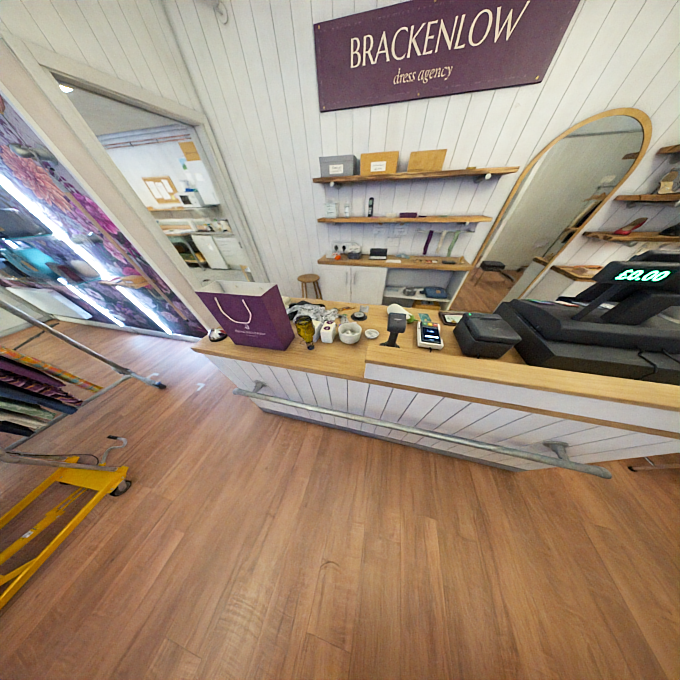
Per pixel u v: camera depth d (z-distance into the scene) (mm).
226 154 1672
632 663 639
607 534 879
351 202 1727
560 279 1634
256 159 1649
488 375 456
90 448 1250
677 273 432
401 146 1385
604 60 981
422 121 1274
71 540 908
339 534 901
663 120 1068
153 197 4019
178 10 1169
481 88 1116
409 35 1044
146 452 1221
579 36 950
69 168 938
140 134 3198
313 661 656
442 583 780
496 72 1066
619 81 1013
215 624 718
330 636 692
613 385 424
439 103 1202
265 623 717
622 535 875
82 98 2172
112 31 996
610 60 978
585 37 949
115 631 712
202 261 4354
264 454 1193
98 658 670
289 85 1291
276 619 723
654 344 543
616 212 1382
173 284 1494
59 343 2218
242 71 1293
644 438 536
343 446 1220
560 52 993
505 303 828
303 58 1194
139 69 1115
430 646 672
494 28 975
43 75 826
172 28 1225
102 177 1048
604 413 471
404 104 1238
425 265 1677
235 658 664
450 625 704
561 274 1632
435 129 1287
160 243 1350
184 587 789
